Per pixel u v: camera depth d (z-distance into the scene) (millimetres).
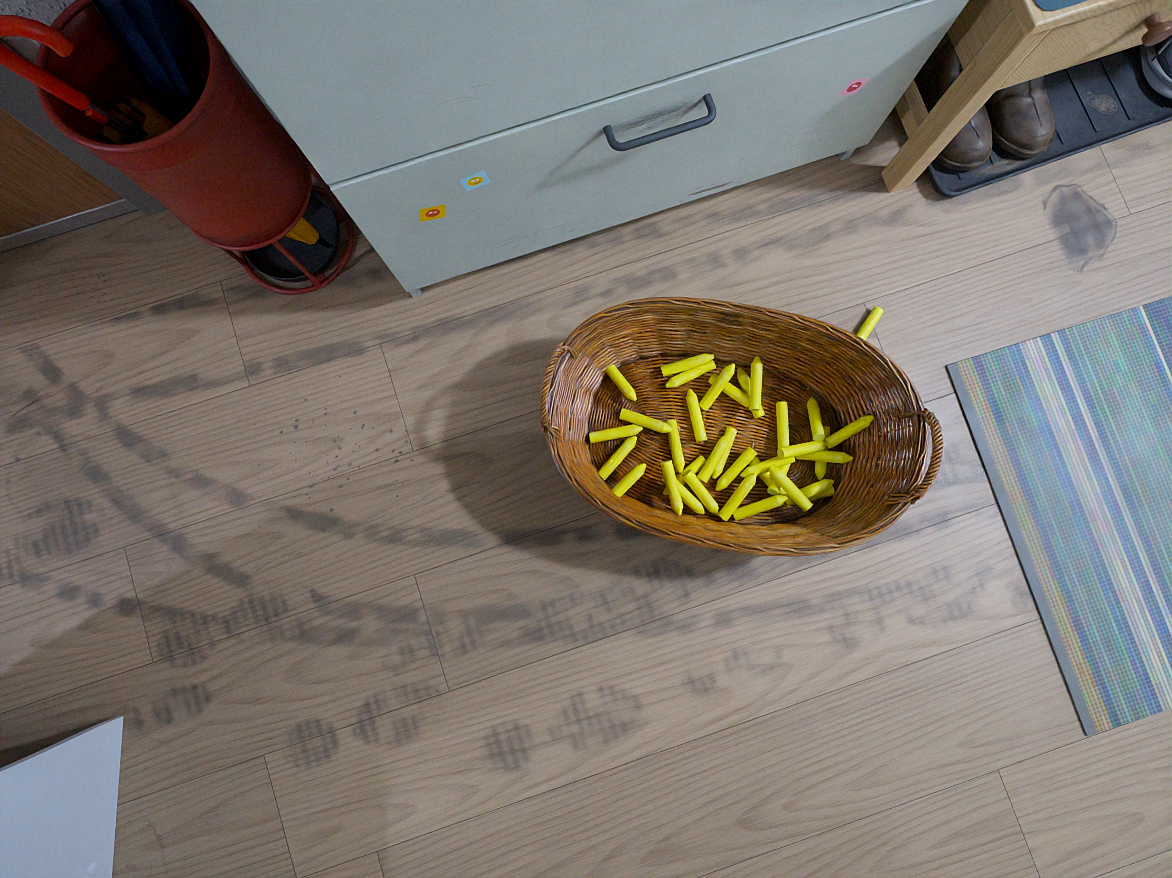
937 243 1255
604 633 1173
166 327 1240
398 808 1139
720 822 1135
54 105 806
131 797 1143
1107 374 1220
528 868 1128
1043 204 1263
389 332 1238
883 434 1114
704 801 1139
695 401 1194
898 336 1234
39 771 951
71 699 1162
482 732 1154
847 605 1177
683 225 1260
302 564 1188
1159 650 1162
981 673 1163
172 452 1213
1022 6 851
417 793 1142
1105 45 976
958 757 1147
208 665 1168
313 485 1204
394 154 799
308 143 734
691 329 1141
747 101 937
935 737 1150
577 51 733
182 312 1243
